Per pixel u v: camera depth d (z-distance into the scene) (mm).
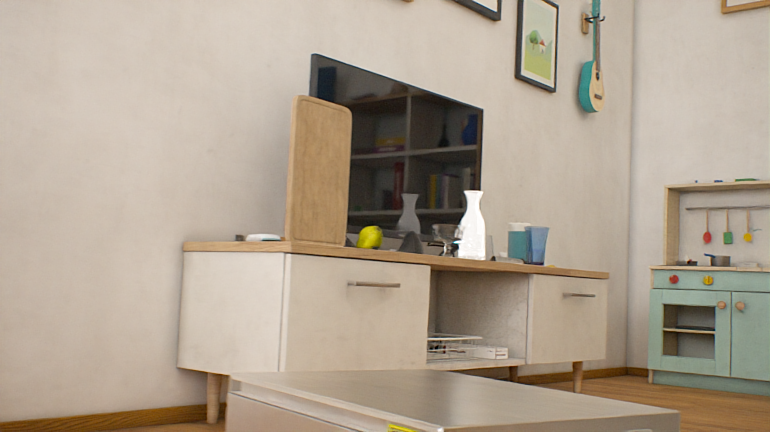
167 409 2160
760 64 3917
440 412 1026
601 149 4033
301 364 1981
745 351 3539
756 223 3849
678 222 4066
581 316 3013
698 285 3704
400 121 2615
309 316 2003
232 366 2053
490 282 2874
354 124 2457
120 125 2087
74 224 1990
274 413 1190
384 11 2851
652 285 3837
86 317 2009
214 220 2298
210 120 2295
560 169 3732
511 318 2809
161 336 2164
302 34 2561
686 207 4062
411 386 1287
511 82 3443
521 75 3460
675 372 3754
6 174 1871
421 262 2319
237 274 2073
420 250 2434
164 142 2183
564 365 3725
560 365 3699
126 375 2086
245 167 2384
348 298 2106
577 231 3838
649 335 3809
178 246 2209
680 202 4083
